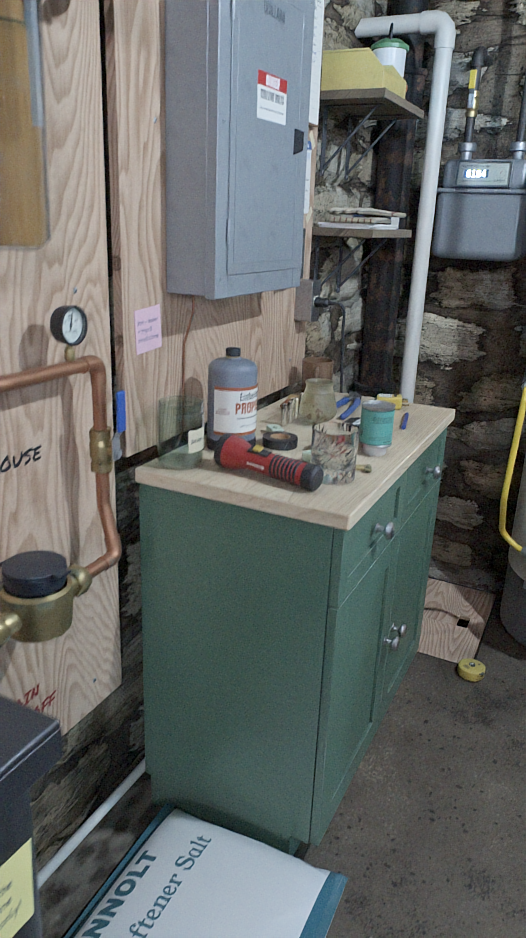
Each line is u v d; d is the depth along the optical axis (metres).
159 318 1.259
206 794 1.431
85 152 1.020
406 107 1.823
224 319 1.474
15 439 0.998
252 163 1.244
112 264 1.247
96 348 1.120
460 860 1.412
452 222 2.113
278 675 1.257
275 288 1.425
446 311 2.429
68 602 0.980
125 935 1.129
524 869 1.398
